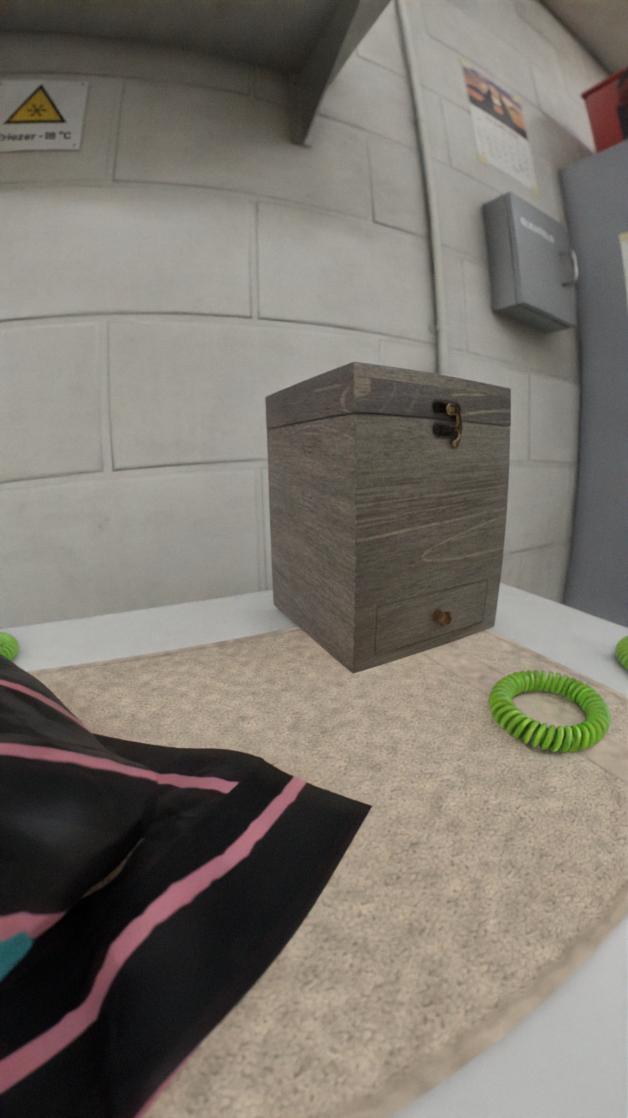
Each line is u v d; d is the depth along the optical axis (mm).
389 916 105
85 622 372
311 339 530
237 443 524
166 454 490
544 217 569
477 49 495
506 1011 66
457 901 107
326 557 286
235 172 426
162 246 421
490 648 292
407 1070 56
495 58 517
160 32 297
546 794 148
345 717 223
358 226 514
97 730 207
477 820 142
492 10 478
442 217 565
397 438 244
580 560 877
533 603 386
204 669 281
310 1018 73
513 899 103
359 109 457
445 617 280
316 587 307
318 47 337
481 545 298
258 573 578
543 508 820
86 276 395
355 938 98
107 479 468
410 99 481
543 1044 56
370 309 554
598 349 731
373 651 273
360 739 203
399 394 238
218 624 369
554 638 306
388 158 501
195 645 327
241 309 482
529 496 789
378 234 529
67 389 423
